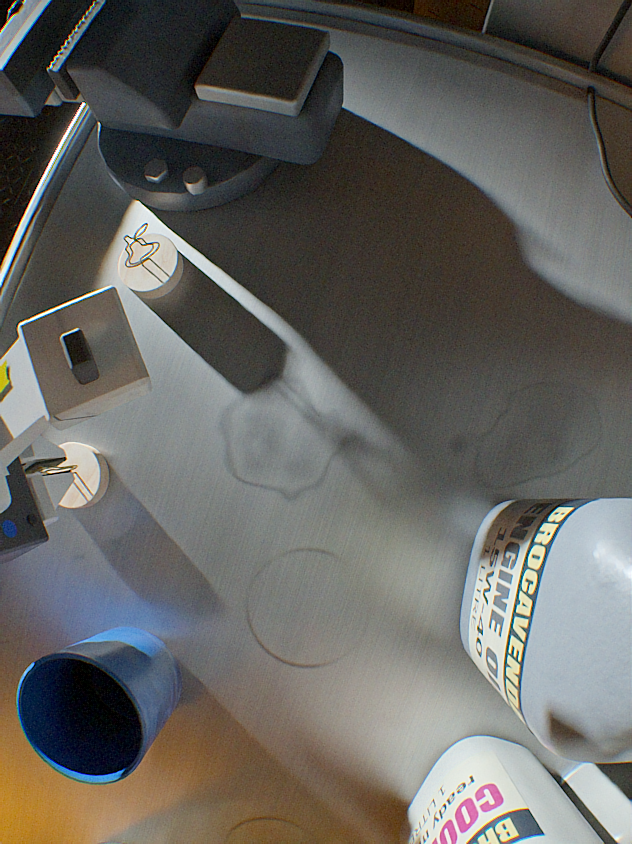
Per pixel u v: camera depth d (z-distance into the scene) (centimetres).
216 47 28.6
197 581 34.9
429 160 38.0
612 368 36.0
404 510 35.2
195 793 33.2
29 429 18.2
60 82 25.6
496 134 38.2
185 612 34.7
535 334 36.4
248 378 36.3
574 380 36.0
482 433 35.7
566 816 22.4
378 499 35.3
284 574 34.9
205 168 35.0
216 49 28.5
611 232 37.2
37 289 37.4
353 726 33.6
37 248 37.8
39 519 27.2
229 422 36.0
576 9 34.4
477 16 114.7
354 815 32.8
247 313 36.8
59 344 17.7
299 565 34.9
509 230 37.2
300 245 37.3
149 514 35.4
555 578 20.1
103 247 37.6
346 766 33.3
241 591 34.8
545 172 37.8
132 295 37.1
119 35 25.1
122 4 25.4
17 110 30.0
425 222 37.4
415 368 36.2
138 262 34.8
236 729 33.7
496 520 31.4
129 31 25.4
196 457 35.8
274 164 36.7
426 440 35.7
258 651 34.3
